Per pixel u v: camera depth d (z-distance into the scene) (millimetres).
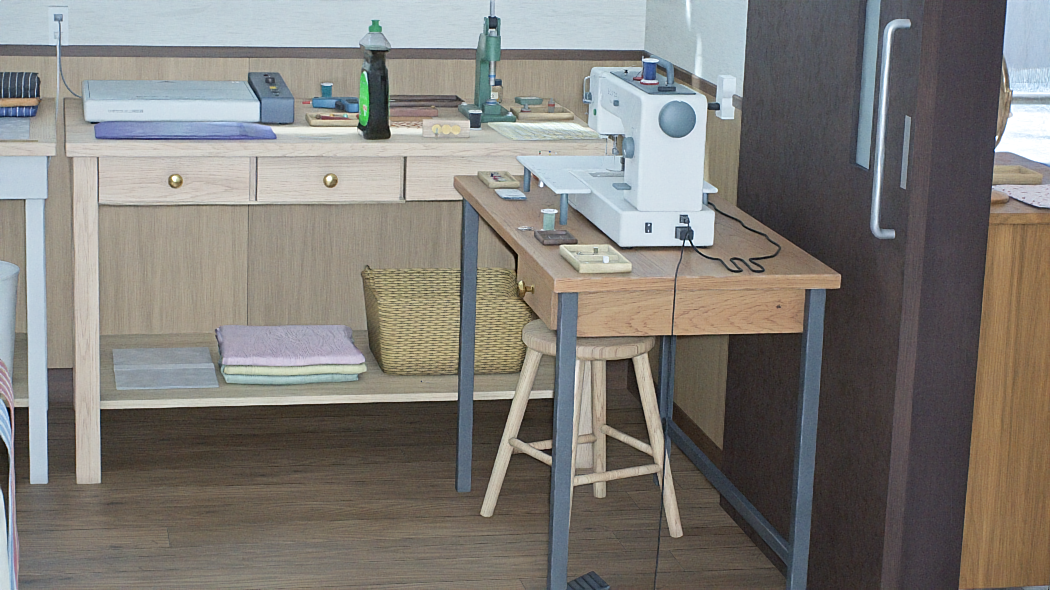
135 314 5748
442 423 5678
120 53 5581
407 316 5345
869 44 4145
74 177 4939
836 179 4290
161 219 5705
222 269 5768
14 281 5105
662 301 4120
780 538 4385
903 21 3906
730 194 5131
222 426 5587
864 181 4142
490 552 4747
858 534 4199
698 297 4133
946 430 4109
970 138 3985
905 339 3984
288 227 5778
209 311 5786
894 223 3997
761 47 4732
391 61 5733
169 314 5766
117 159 4951
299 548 4731
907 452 4037
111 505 4964
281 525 4871
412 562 4670
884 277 4049
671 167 4254
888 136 4019
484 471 5298
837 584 4316
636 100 4254
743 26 5017
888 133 4019
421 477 5237
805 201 4469
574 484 4738
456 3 5733
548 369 5502
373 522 4911
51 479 5129
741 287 4090
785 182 4589
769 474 4720
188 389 5216
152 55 5599
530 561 4701
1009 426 4304
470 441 5111
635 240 4270
